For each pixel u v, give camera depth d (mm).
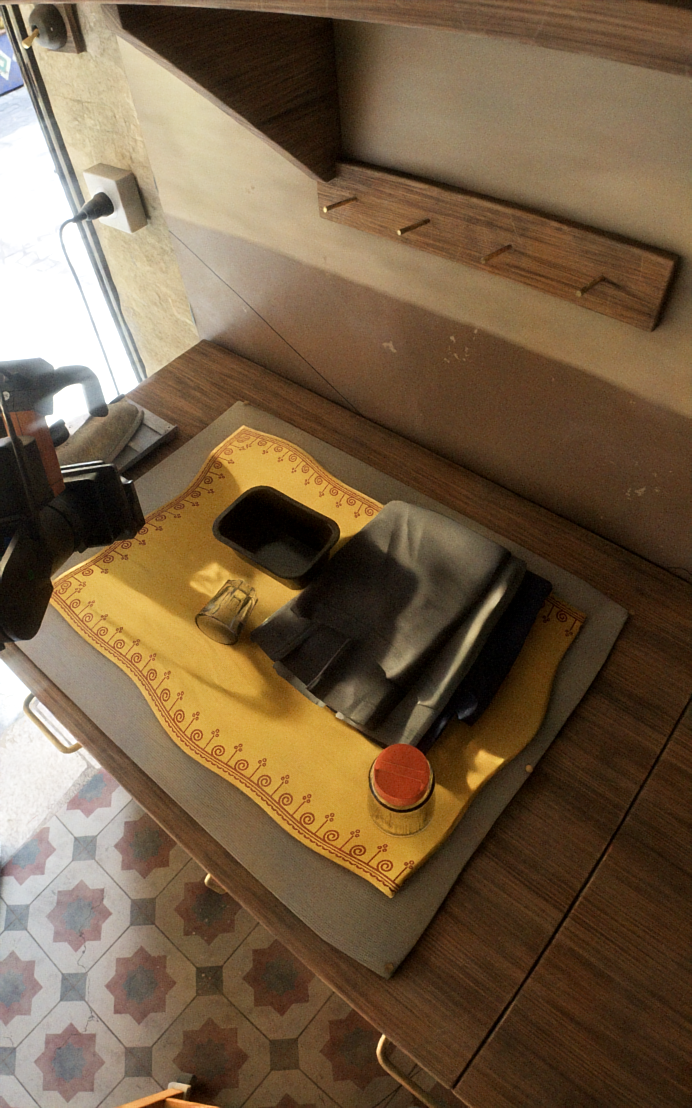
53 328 2613
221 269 912
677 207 470
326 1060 1121
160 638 713
